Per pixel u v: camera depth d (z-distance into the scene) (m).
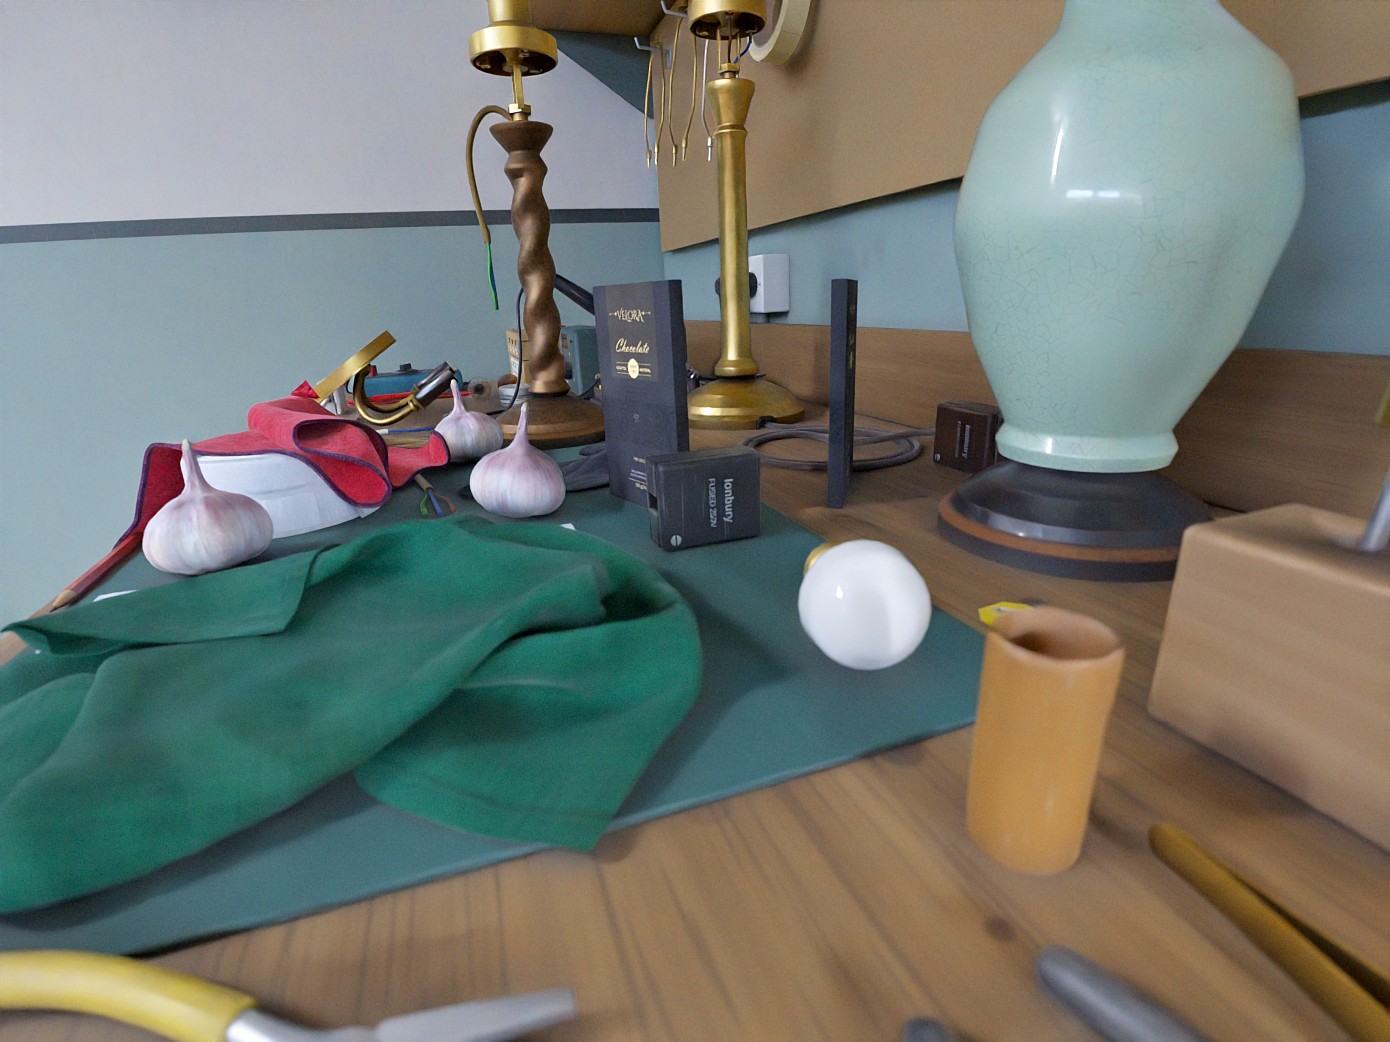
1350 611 0.147
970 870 0.152
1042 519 0.310
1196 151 0.236
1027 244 0.273
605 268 1.275
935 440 0.499
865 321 0.713
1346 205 0.315
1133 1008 0.110
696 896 0.149
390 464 0.526
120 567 0.371
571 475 0.498
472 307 1.217
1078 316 0.273
